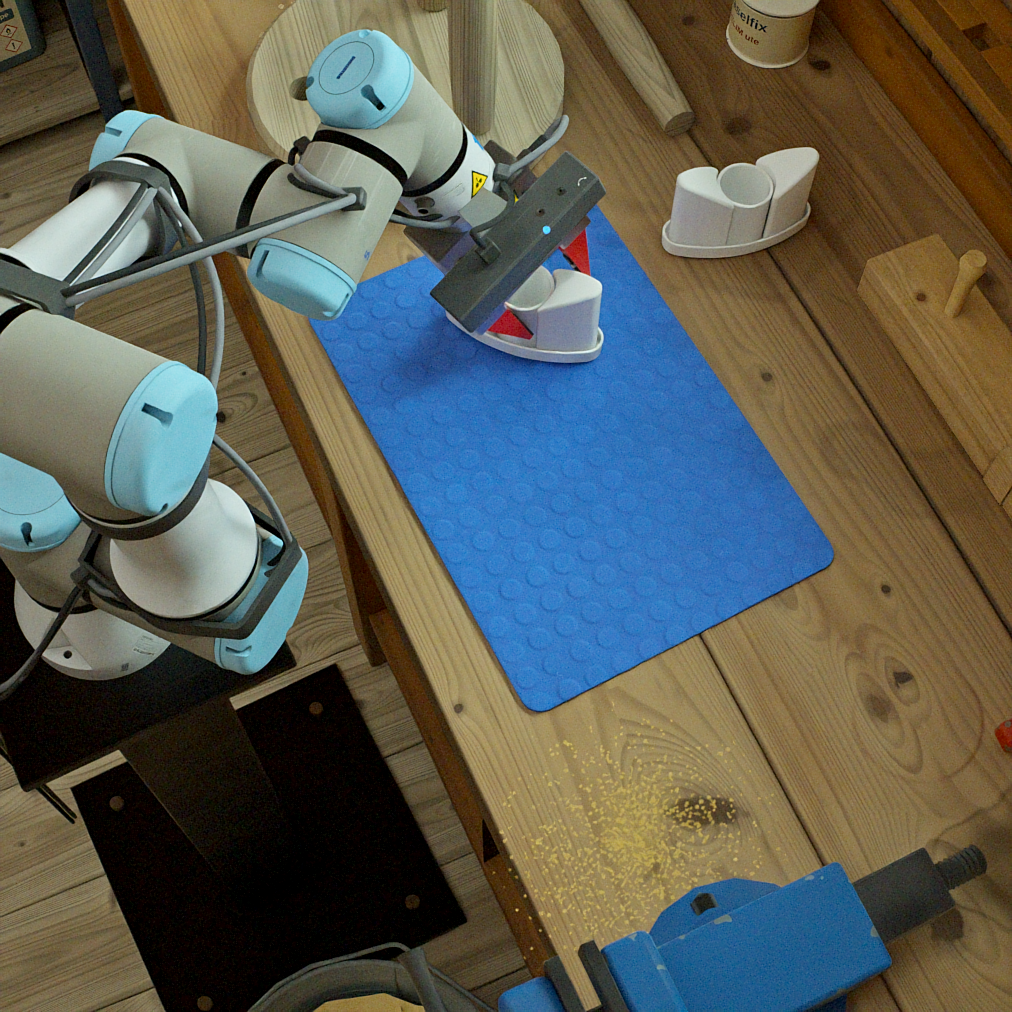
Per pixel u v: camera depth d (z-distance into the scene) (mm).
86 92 2330
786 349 1149
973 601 1056
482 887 1838
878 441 1114
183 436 704
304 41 1237
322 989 1576
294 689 1939
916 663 1035
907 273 1128
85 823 1856
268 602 896
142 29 1298
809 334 1155
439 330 1150
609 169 1226
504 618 1045
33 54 2352
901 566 1068
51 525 903
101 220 804
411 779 1899
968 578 1064
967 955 944
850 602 1056
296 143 877
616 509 1083
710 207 1129
